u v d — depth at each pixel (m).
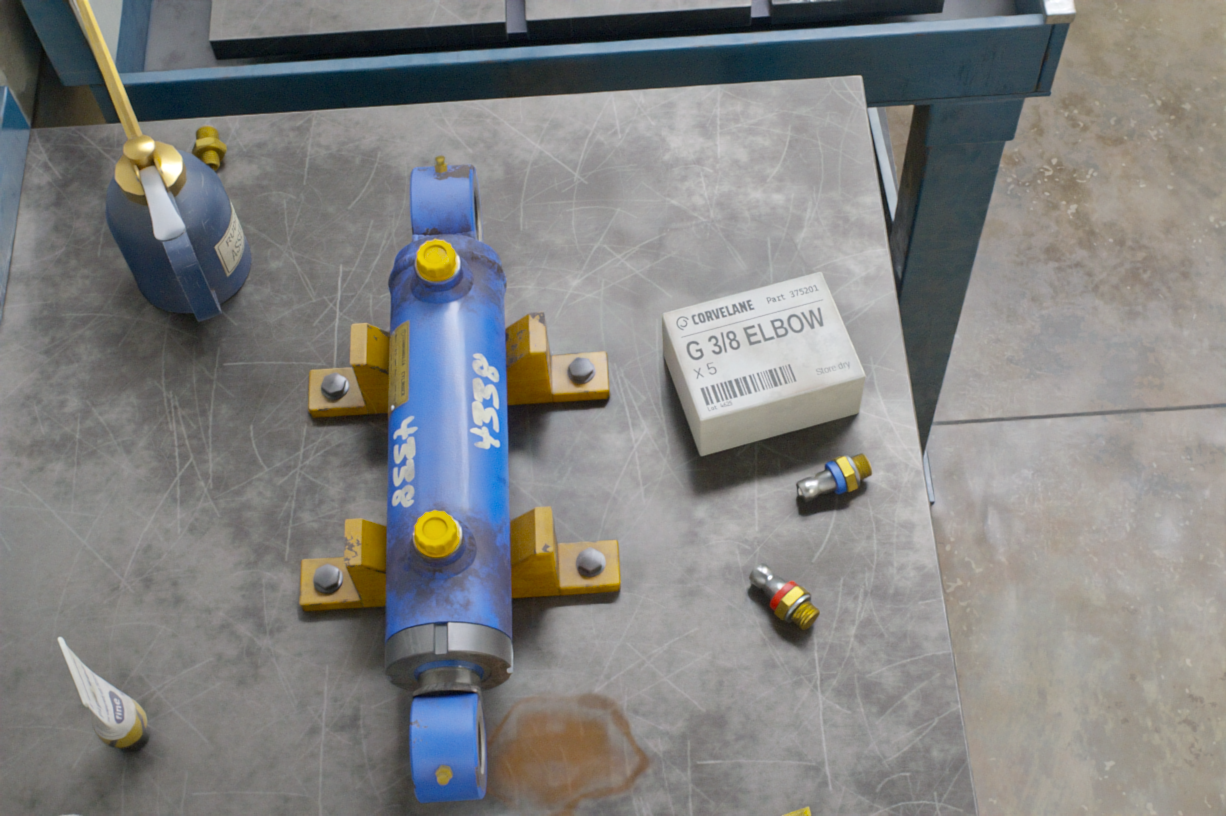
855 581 1.055
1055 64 1.379
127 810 1.000
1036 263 2.239
